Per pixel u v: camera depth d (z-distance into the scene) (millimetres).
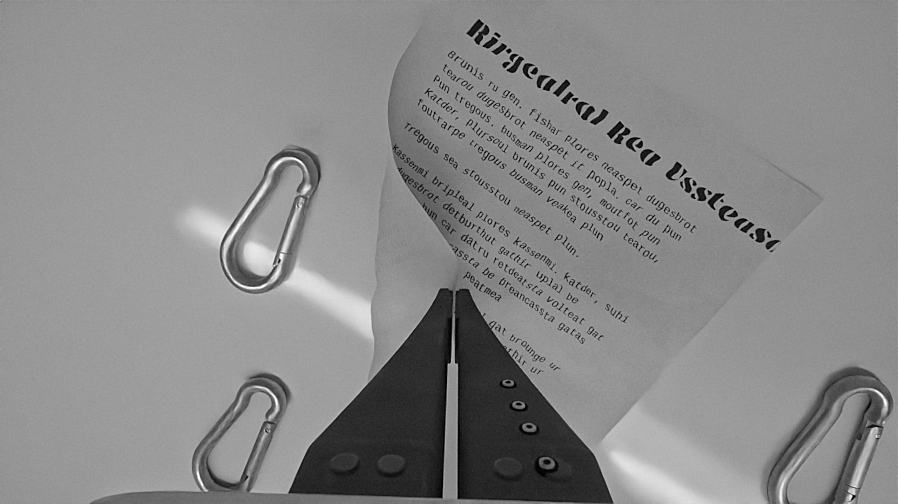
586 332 188
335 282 201
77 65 206
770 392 183
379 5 186
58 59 206
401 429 87
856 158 170
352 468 76
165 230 209
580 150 181
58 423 228
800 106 171
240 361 211
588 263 185
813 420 179
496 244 185
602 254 184
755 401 184
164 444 221
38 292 221
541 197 184
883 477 181
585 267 185
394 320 187
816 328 178
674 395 188
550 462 77
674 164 177
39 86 209
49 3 204
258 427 214
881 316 175
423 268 178
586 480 75
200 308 211
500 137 185
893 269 173
